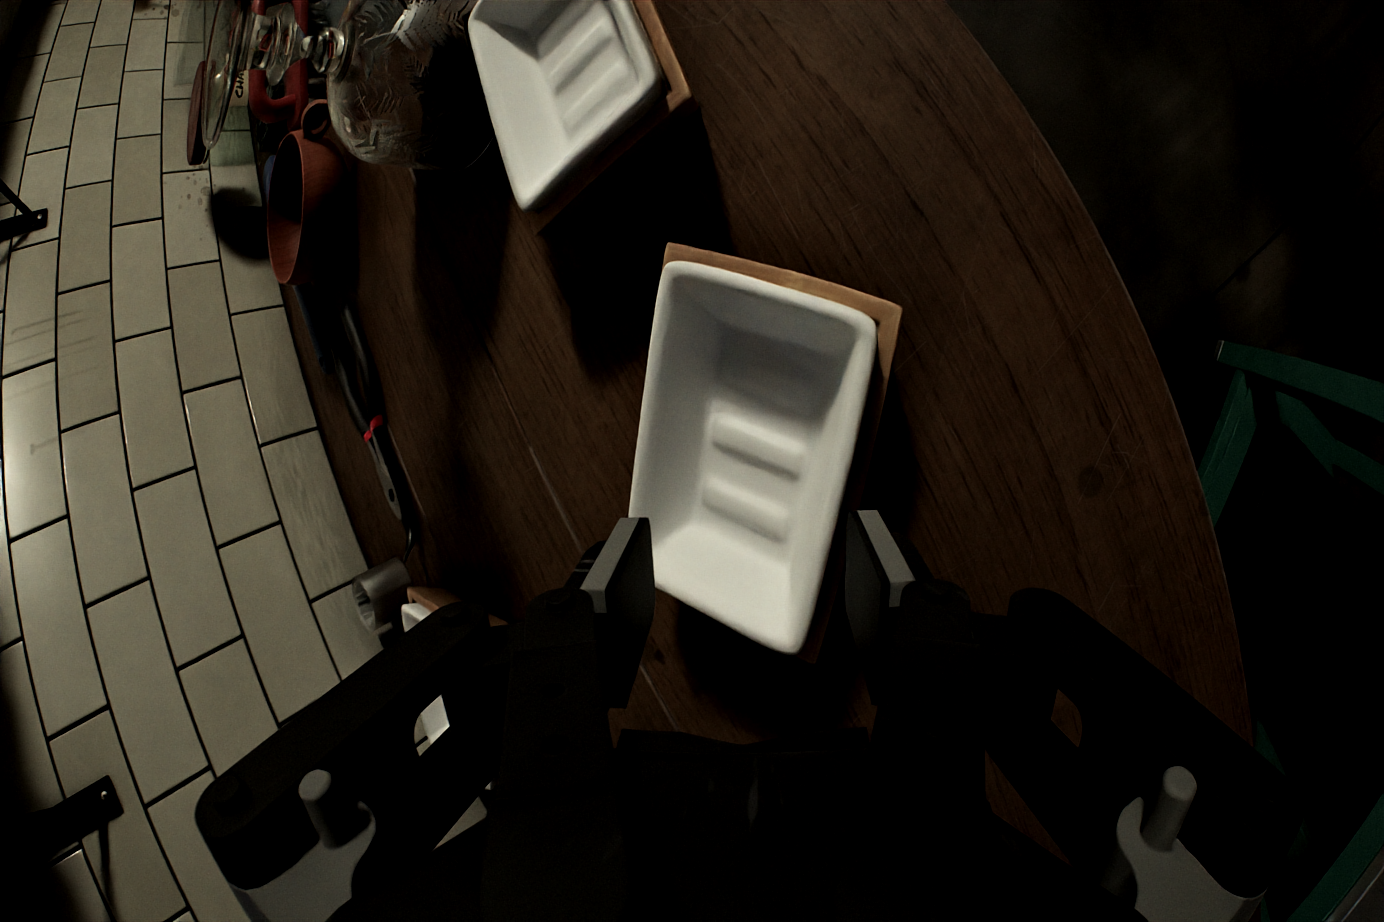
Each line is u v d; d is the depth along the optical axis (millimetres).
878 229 200
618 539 117
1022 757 71
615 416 284
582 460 302
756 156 218
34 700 160
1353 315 449
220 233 450
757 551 231
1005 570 200
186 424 367
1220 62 530
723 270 187
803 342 199
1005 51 782
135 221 351
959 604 79
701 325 213
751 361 214
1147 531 164
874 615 96
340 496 484
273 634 375
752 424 221
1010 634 75
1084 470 176
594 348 282
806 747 59
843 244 208
